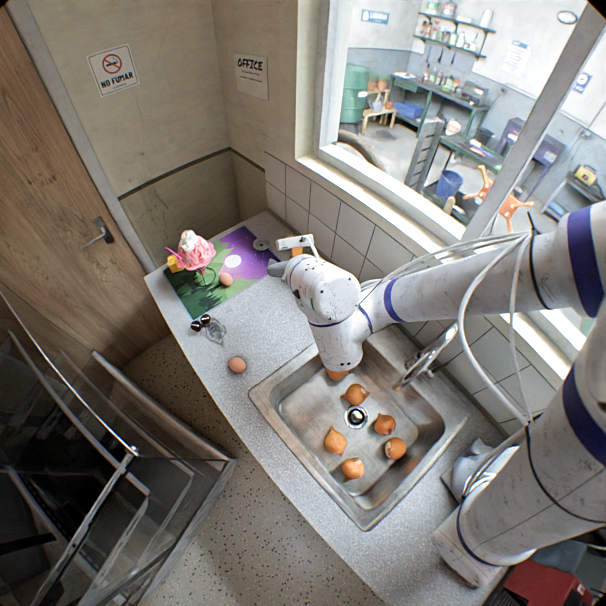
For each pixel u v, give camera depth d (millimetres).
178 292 960
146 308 1525
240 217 1550
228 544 1171
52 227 827
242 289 972
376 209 715
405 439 861
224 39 701
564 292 218
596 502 119
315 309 485
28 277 861
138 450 431
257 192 1205
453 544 364
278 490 1357
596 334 96
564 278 207
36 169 651
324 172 808
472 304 355
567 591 297
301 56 566
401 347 865
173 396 1626
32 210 726
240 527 1230
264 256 1056
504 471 259
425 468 659
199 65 780
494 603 410
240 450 1474
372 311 589
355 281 488
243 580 1061
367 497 711
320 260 560
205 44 728
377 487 733
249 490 1350
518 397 591
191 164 1098
